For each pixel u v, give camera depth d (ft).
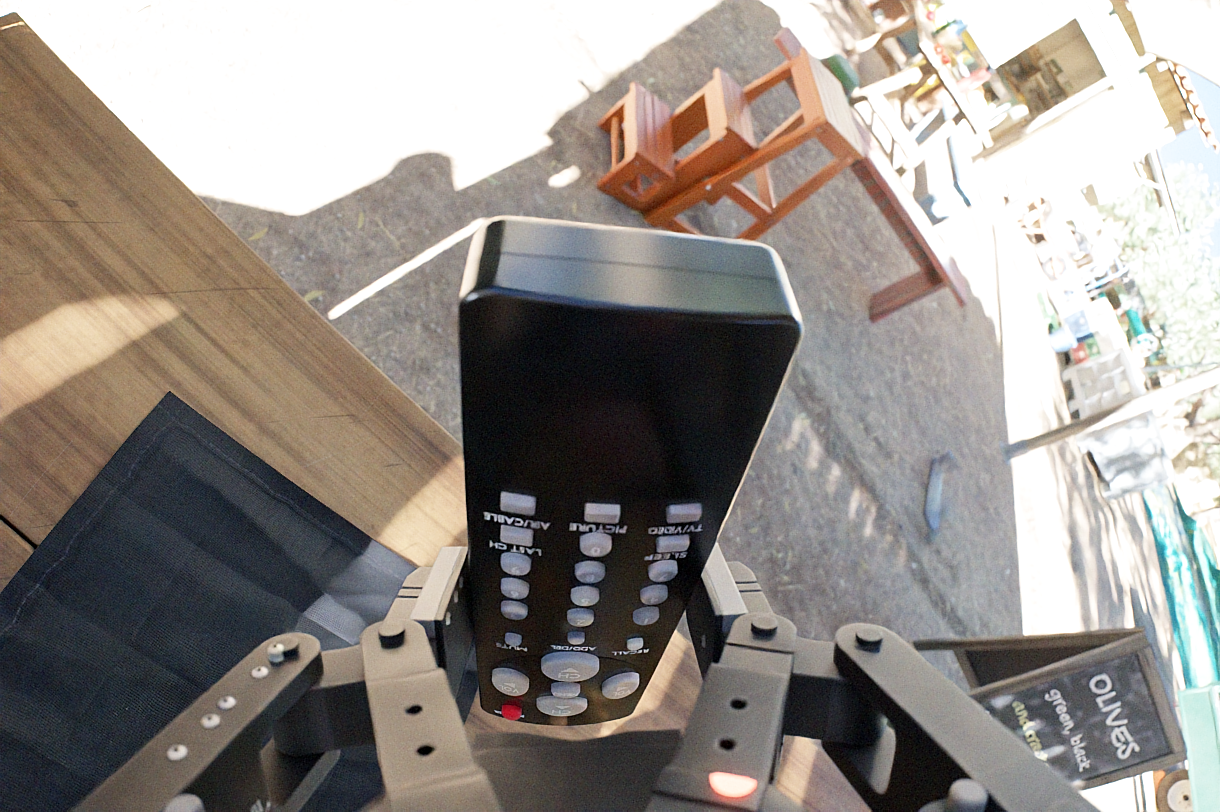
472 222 5.486
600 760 0.296
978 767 0.273
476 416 0.348
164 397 0.703
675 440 0.357
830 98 6.368
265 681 0.339
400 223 4.967
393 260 4.797
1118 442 20.202
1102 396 21.231
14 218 0.644
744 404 0.345
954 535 10.071
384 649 0.376
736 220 8.799
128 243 0.732
